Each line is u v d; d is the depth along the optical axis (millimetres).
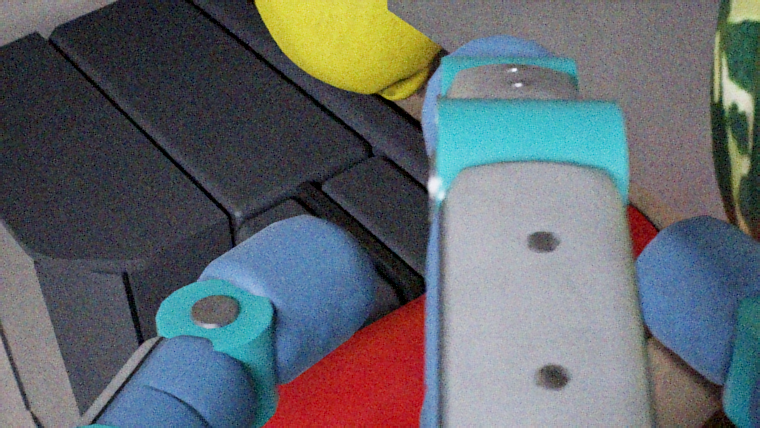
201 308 153
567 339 88
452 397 87
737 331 152
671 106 335
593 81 358
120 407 140
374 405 413
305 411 409
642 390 86
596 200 98
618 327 89
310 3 464
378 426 412
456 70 133
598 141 104
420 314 438
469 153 104
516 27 376
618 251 95
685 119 333
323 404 411
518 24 374
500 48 144
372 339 431
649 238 463
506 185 99
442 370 90
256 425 156
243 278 157
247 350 150
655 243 165
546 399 84
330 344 163
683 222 165
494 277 92
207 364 146
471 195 99
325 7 463
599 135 104
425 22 415
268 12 482
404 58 477
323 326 160
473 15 391
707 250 160
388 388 417
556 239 95
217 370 146
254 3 657
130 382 144
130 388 143
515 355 87
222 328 151
